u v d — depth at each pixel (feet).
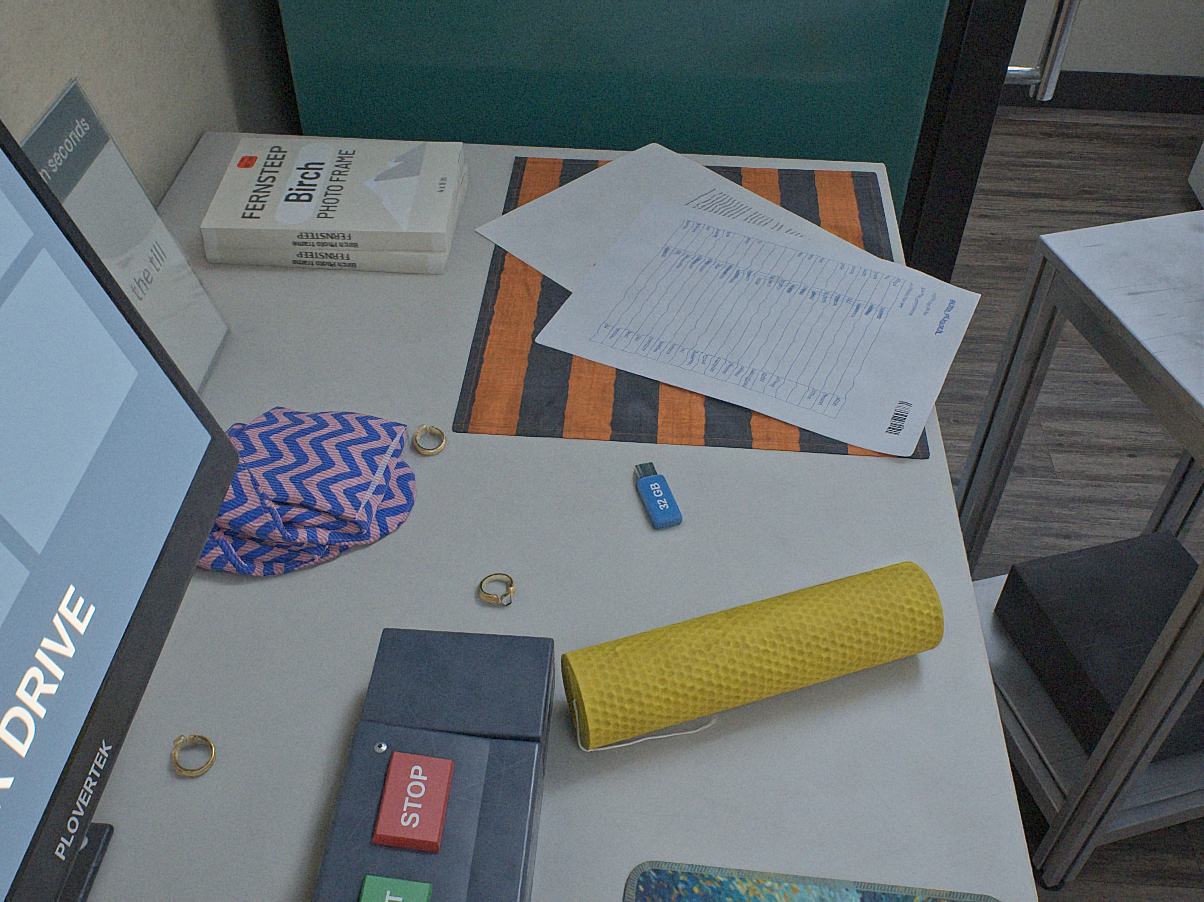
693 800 1.916
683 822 1.887
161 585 1.595
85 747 1.405
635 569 2.268
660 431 2.547
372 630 2.152
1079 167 9.115
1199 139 9.465
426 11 3.418
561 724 2.015
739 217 3.158
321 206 2.958
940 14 3.329
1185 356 3.602
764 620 1.972
